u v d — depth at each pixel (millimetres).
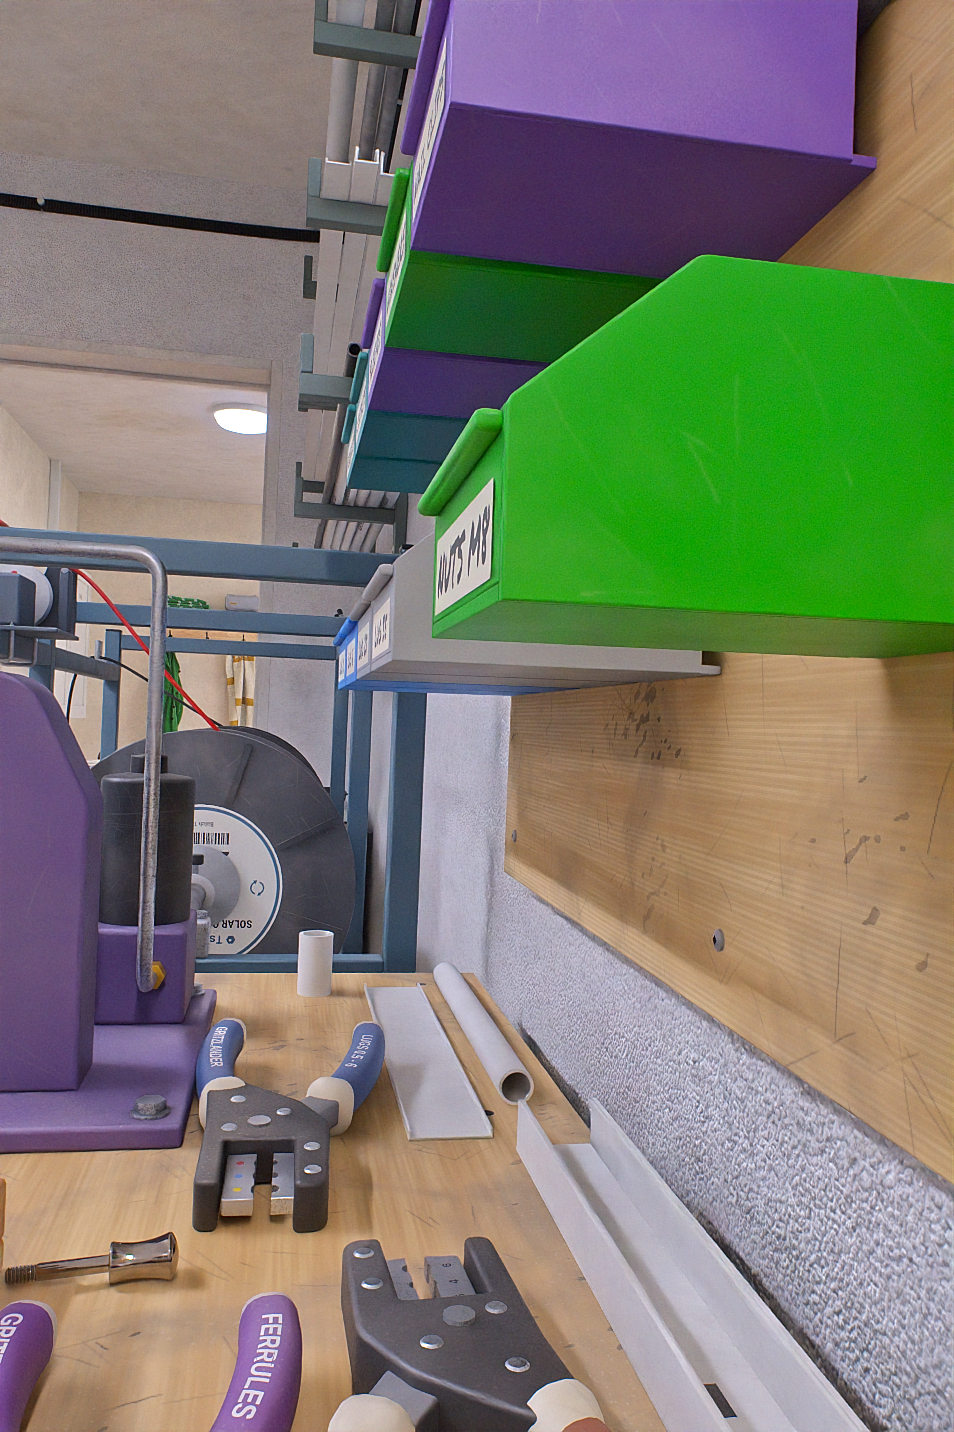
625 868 580
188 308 2825
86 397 4868
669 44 337
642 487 219
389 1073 621
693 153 348
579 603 217
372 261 1359
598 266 435
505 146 347
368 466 789
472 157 355
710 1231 494
